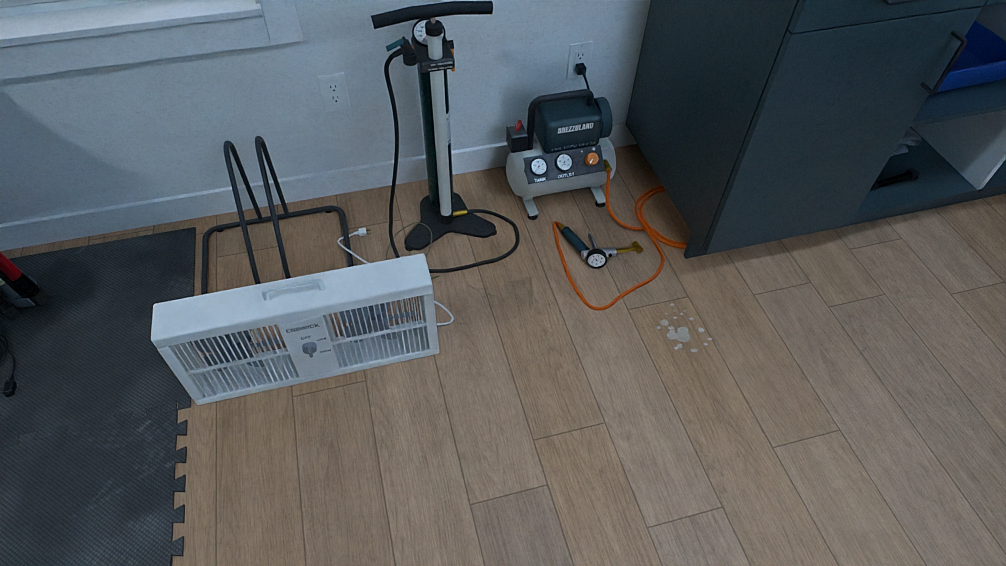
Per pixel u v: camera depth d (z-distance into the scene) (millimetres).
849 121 1528
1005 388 1659
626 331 1753
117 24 1504
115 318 1751
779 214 1741
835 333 1758
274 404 1605
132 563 1365
